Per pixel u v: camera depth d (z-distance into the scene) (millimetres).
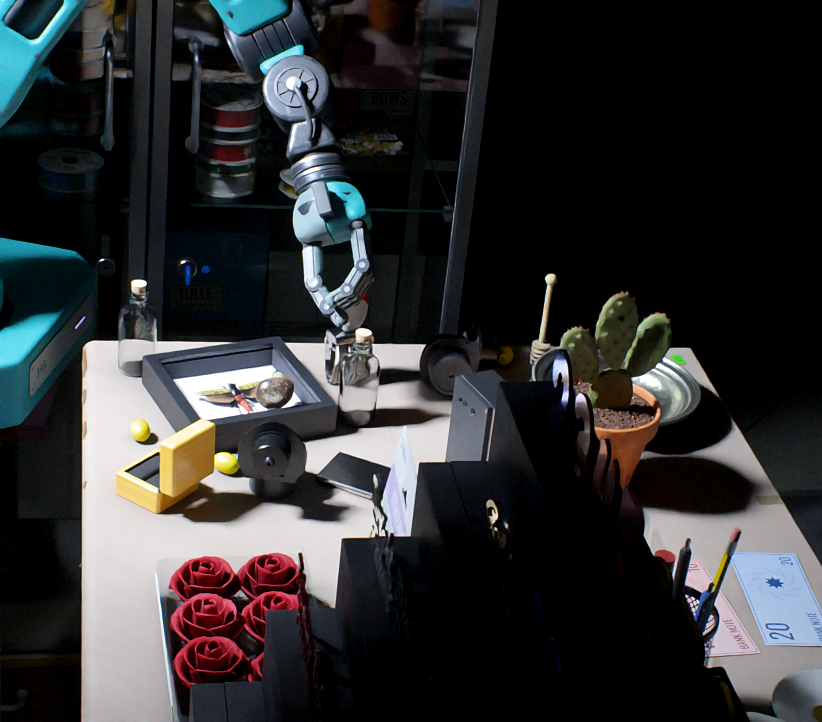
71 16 1806
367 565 1280
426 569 1255
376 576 1270
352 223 1823
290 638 1301
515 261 4365
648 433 1733
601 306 4196
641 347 1738
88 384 1880
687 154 5020
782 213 4786
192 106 2237
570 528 1110
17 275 2063
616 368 1741
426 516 1257
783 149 5059
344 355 1903
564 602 1092
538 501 1154
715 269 4436
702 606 1418
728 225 4682
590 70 4855
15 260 2096
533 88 4854
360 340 1816
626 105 4920
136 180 2302
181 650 1459
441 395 1926
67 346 2030
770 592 1664
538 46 4799
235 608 1498
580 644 1057
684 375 1955
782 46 4908
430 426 1867
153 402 1856
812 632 1616
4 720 2679
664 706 969
